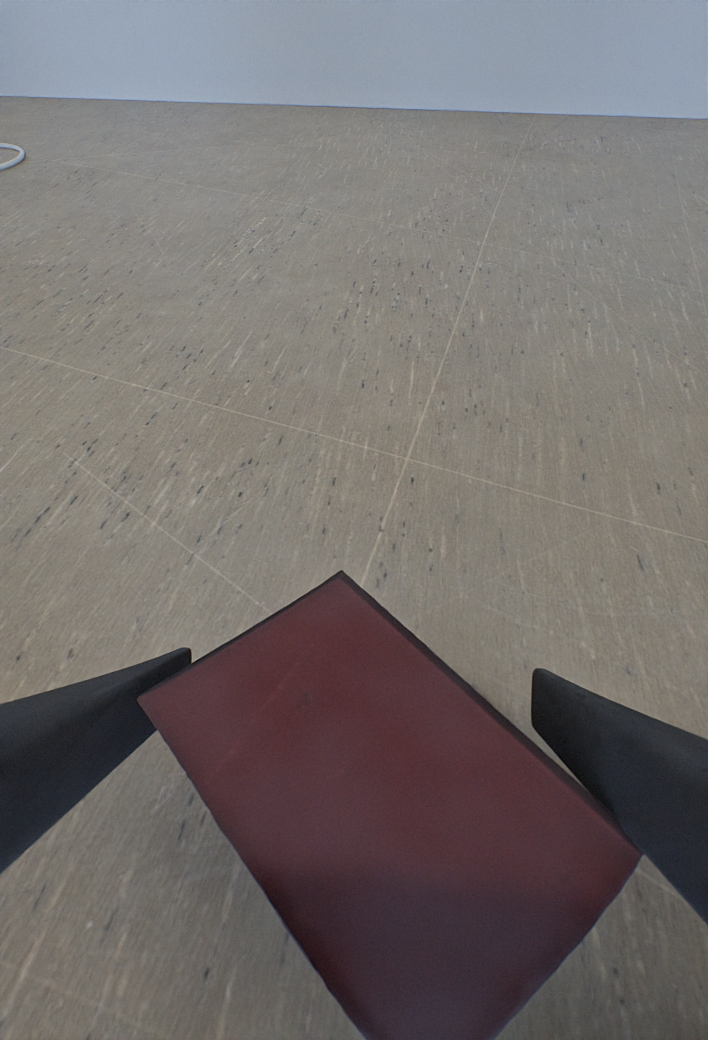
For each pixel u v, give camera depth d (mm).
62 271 233
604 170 321
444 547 131
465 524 136
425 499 142
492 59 378
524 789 56
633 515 138
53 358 187
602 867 51
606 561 128
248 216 274
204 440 158
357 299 215
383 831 53
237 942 81
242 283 225
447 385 176
